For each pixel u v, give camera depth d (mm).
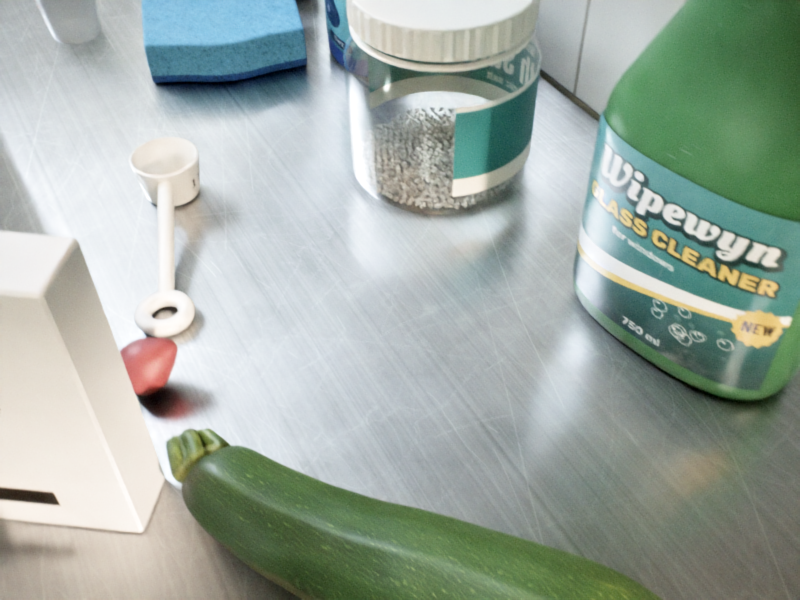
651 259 351
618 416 367
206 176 491
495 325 405
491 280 427
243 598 313
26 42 598
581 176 485
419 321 408
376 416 369
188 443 323
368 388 380
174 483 347
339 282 428
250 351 396
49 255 254
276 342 400
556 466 350
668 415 367
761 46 282
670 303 355
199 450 319
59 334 254
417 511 294
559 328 403
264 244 449
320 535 287
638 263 358
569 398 374
